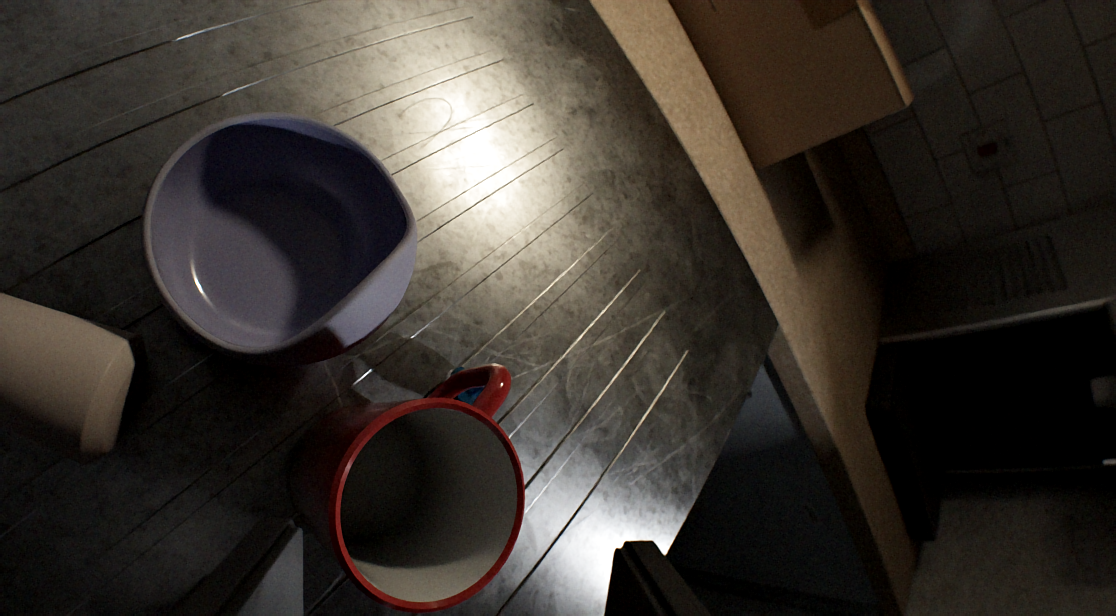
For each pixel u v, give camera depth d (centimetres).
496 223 33.5
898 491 67.2
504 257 33.0
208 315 20.5
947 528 74.4
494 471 20.0
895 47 72.5
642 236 42.3
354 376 25.5
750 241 54.2
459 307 30.3
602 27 47.7
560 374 33.3
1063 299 52.0
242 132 20.6
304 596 21.2
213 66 24.8
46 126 19.4
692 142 51.9
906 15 68.5
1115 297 45.5
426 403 17.4
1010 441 64.2
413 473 25.4
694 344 43.0
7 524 15.1
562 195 37.8
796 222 64.2
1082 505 58.1
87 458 15.0
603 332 36.8
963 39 64.2
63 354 14.5
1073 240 58.0
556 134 39.2
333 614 21.6
